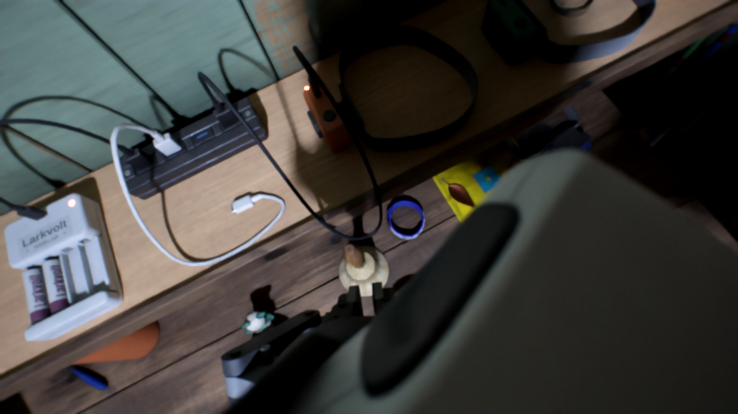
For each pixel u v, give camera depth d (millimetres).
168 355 615
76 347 332
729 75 915
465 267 50
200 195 377
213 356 608
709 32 394
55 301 332
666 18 391
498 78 387
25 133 330
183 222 369
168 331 628
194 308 636
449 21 416
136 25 296
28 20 260
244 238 358
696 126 1323
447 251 61
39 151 351
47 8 259
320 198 364
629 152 652
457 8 421
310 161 377
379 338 55
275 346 178
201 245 360
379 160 370
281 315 619
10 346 346
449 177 667
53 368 339
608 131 668
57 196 392
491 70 391
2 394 335
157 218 373
